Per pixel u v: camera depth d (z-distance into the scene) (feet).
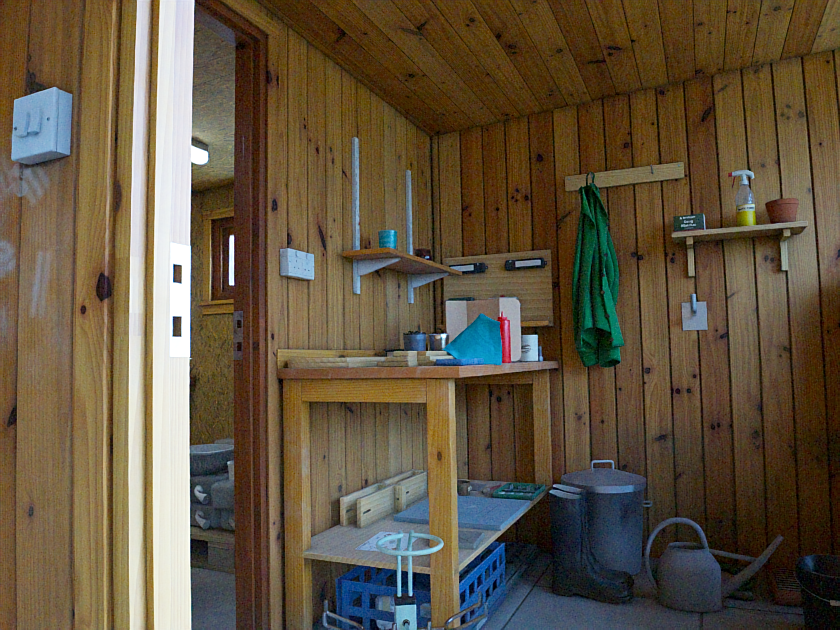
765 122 8.648
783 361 8.406
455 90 8.979
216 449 10.243
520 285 9.900
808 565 6.504
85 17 2.729
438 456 5.793
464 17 7.100
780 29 7.748
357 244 8.141
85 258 2.574
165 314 2.628
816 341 8.257
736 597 7.246
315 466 7.125
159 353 2.589
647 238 9.213
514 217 10.052
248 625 6.154
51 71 2.802
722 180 8.838
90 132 2.608
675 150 9.117
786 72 8.567
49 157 2.726
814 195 8.360
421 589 7.809
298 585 6.327
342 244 7.935
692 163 9.014
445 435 5.777
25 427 2.736
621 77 8.886
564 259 9.691
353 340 8.039
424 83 8.692
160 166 2.637
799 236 8.406
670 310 9.030
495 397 10.015
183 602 2.682
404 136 9.757
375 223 8.738
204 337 12.494
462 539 6.462
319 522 7.140
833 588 5.888
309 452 6.515
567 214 9.710
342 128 8.044
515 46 7.834
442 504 5.751
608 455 9.266
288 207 6.898
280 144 6.801
